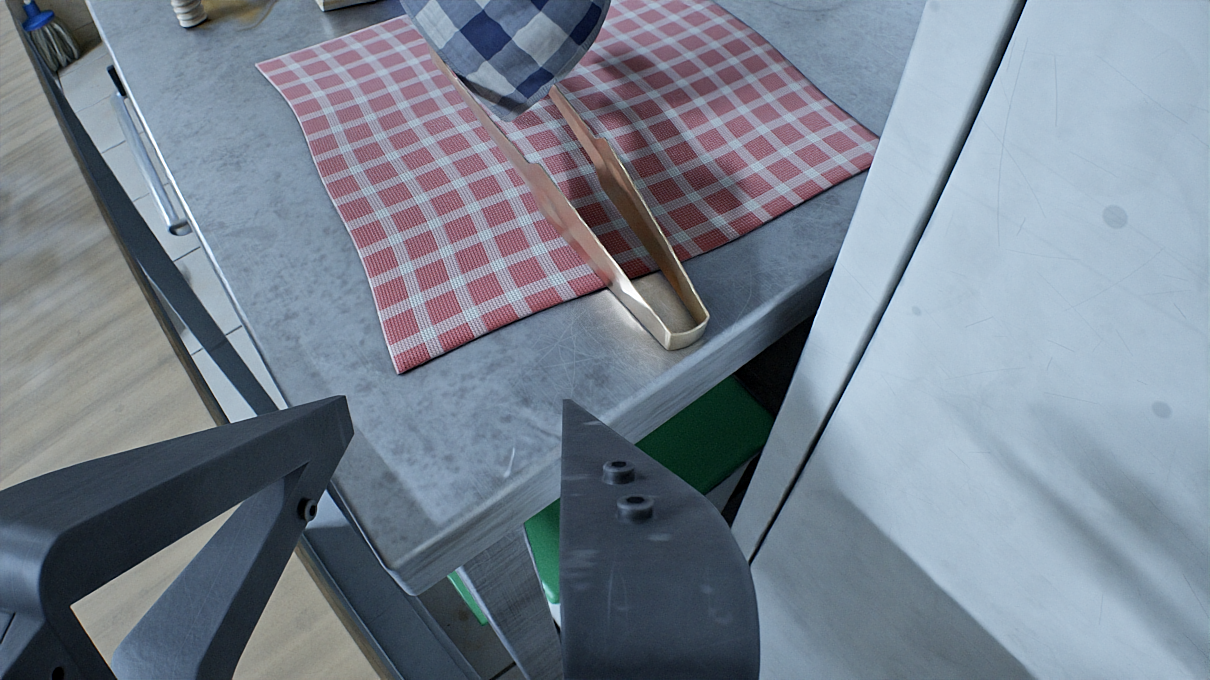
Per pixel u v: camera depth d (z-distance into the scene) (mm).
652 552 73
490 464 259
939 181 208
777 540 445
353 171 353
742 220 326
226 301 1475
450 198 340
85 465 95
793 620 495
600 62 404
